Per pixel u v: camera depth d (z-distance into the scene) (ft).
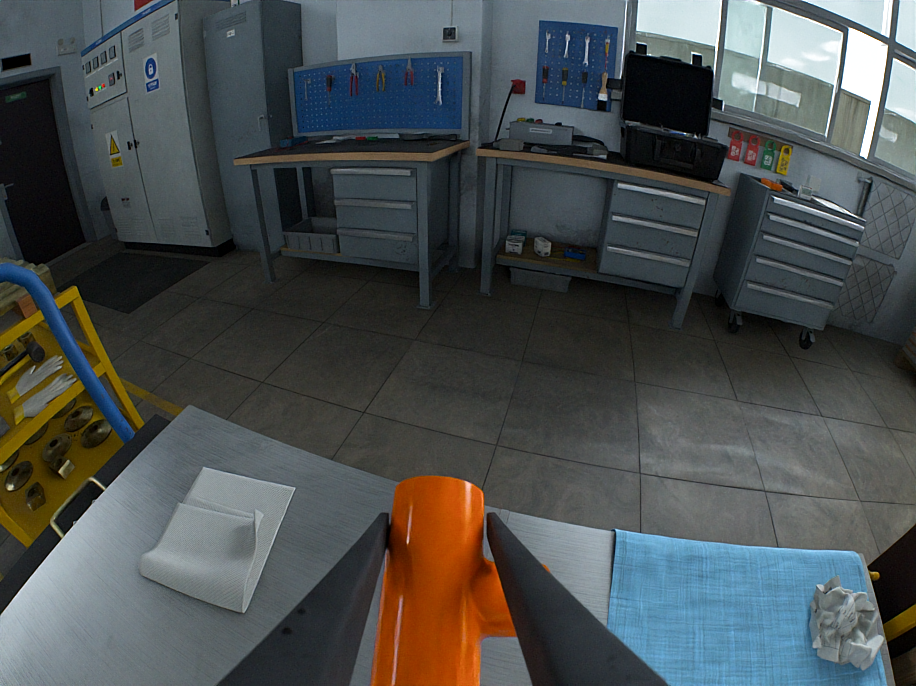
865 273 5.692
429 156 5.246
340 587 0.300
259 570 1.175
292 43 6.774
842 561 1.049
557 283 7.355
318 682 0.174
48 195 9.161
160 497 1.362
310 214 8.384
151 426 1.783
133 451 1.624
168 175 7.776
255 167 6.251
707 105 5.479
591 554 1.288
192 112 6.808
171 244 9.260
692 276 5.896
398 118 6.778
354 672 0.929
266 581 1.149
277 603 1.088
